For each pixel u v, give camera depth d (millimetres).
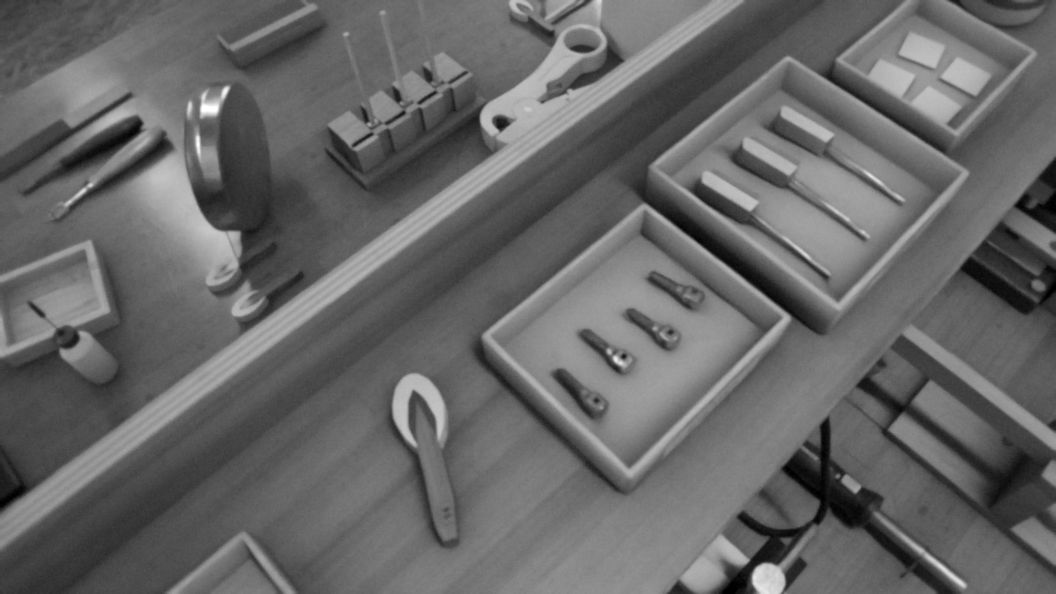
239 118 707
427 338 352
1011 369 673
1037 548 582
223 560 285
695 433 329
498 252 376
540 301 343
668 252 370
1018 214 707
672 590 571
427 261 336
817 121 398
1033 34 456
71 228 769
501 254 375
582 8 930
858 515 583
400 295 337
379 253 315
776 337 335
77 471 269
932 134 398
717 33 395
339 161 797
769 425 330
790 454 325
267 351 294
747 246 352
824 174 396
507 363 323
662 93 393
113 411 668
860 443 640
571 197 393
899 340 584
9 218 776
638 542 306
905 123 407
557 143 351
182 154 817
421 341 351
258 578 296
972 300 710
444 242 336
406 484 318
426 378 330
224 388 290
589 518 311
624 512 312
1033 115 422
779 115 400
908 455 634
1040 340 688
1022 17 451
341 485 318
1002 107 425
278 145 822
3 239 763
